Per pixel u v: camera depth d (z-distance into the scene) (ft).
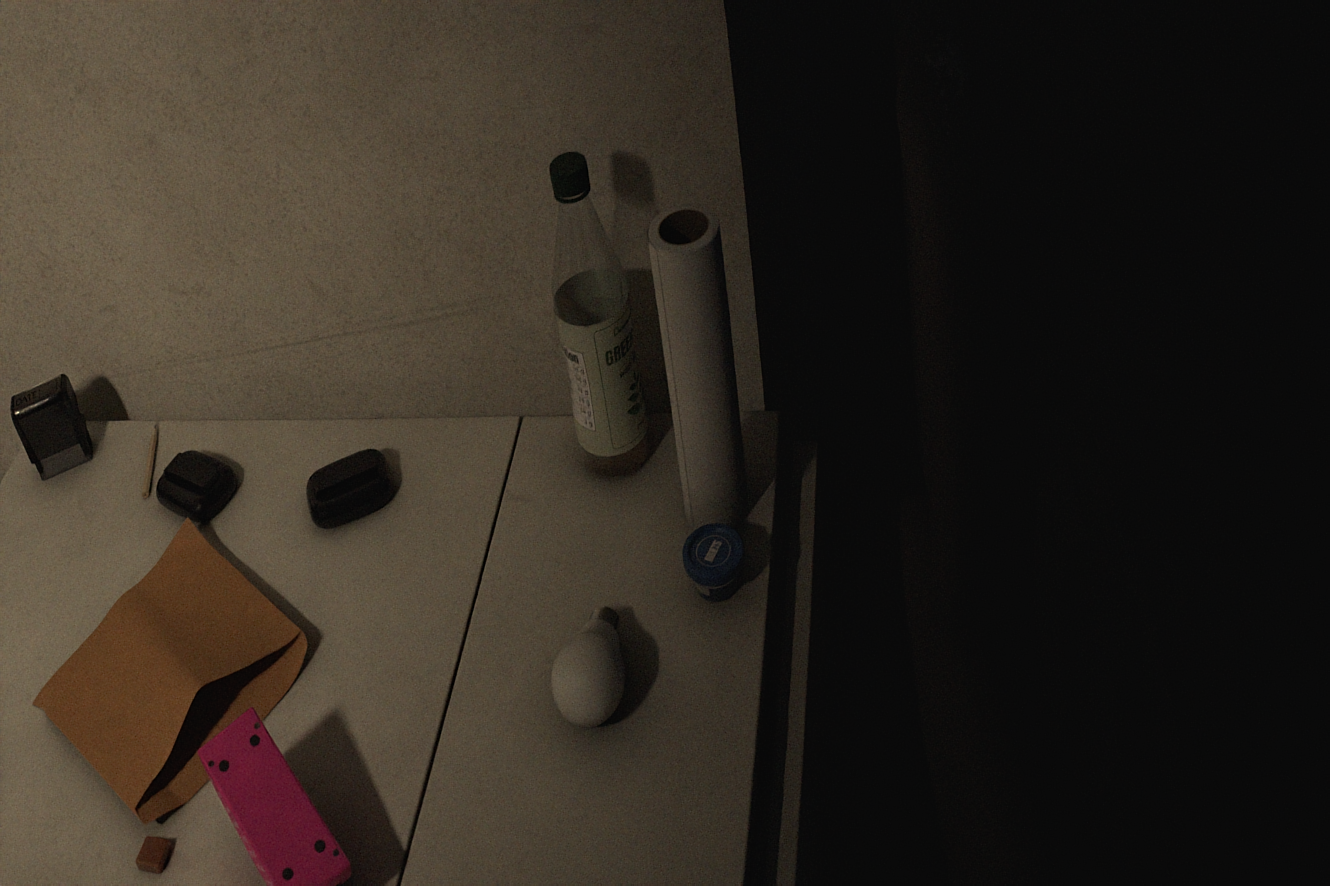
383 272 4.147
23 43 4.100
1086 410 2.691
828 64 8.831
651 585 3.469
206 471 4.203
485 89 3.687
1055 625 3.154
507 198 3.858
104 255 4.483
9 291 4.731
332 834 3.169
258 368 4.540
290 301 4.331
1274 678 2.369
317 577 3.855
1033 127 3.514
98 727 3.560
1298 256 3.546
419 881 3.002
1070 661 3.317
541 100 3.650
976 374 3.240
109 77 4.068
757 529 3.500
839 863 5.256
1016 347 3.749
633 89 3.544
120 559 4.161
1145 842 2.781
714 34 3.386
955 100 3.113
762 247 4.065
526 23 3.539
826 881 4.187
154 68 3.997
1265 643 2.380
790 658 3.296
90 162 4.278
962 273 3.109
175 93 4.023
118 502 4.380
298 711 3.494
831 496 6.773
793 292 5.332
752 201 3.814
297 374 4.498
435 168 3.879
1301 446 3.725
